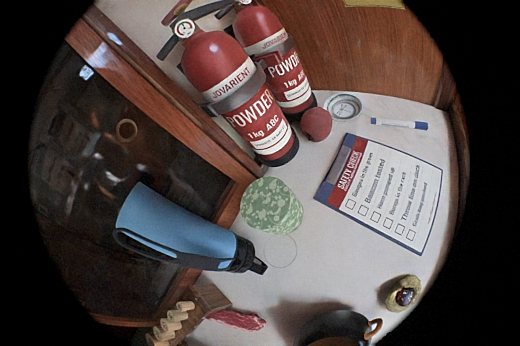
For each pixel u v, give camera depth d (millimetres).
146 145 440
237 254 186
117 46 88
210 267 144
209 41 126
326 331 79
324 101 308
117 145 371
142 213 131
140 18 110
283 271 201
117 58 101
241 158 261
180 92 161
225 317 179
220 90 164
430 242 82
